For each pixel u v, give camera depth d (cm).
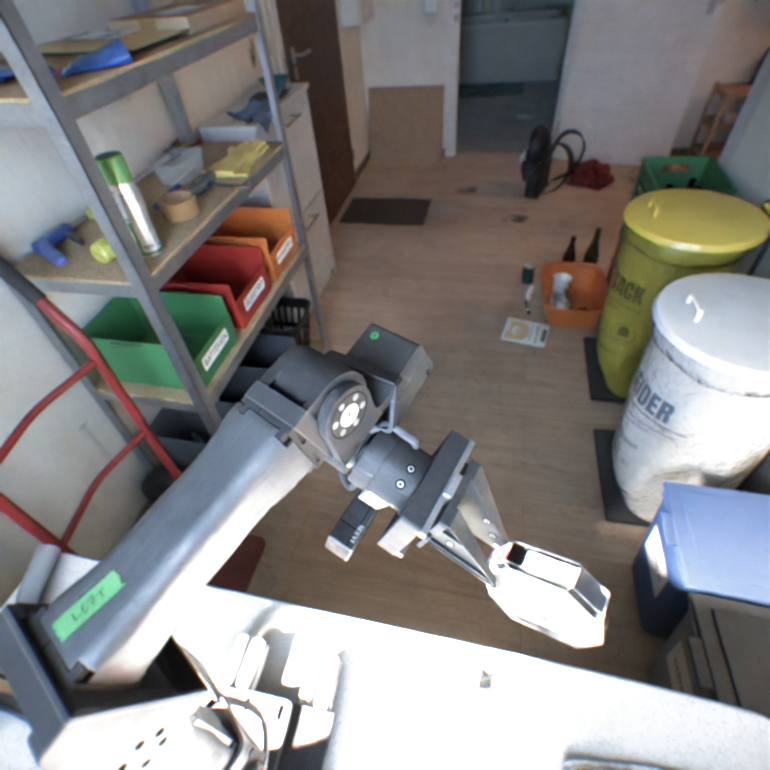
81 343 102.9
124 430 152.1
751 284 123.7
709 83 331.1
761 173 168.3
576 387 203.0
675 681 108.6
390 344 40.4
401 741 62.7
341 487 177.6
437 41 348.9
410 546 158.8
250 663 67.3
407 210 334.9
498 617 140.4
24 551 127.4
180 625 75.7
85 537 147.2
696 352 109.6
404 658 69.6
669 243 144.5
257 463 30.0
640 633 134.2
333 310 257.9
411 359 39.3
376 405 36.2
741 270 173.6
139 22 116.4
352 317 251.9
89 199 89.5
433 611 143.3
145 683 30.8
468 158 397.0
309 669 66.1
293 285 224.4
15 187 115.0
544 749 60.9
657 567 123.4
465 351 225.4
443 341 231.9
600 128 352.1
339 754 62.3
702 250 141.0
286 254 178.5
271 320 205.4
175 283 146.1
